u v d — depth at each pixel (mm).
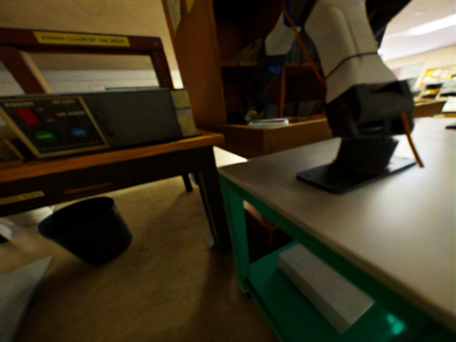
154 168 482
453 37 5786
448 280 97
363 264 117
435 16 3942
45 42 379
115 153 392
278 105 737
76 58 4295
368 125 210
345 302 375
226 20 714
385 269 107
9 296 705
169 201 1378
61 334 572
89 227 711
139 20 2898
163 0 762
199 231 998
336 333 384
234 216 371
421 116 734
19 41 364
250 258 787
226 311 590
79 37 397
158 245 922
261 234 850
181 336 536
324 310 402
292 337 385
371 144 202
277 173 271
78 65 4821
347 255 126
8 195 369
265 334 521
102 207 966
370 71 201
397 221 145
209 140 479
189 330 548
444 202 163
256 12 665
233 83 852
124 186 475
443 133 407
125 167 447
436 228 134
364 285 124
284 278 516
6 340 558
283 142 448
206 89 684
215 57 532
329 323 402
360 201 178
